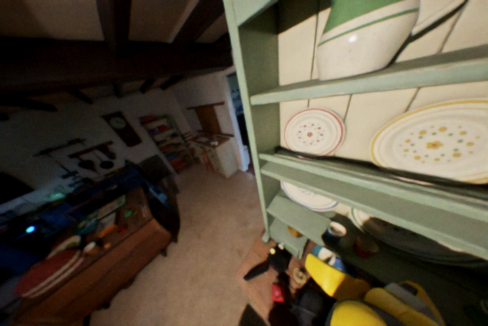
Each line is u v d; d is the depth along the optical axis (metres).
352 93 0.172
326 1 0.237
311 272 0.286
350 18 0.154
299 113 0.377
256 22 0.256
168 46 0.975
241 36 0.237
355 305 0.153
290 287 0.558
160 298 1.251
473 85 0.186
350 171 0.323
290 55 0.323
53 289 0.912
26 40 0.580
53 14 0.506
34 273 0.870
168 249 1.659
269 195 0.567
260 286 0.583
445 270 0.314
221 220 1.846
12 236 1.770
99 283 1.092
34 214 1.852
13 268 1.821
